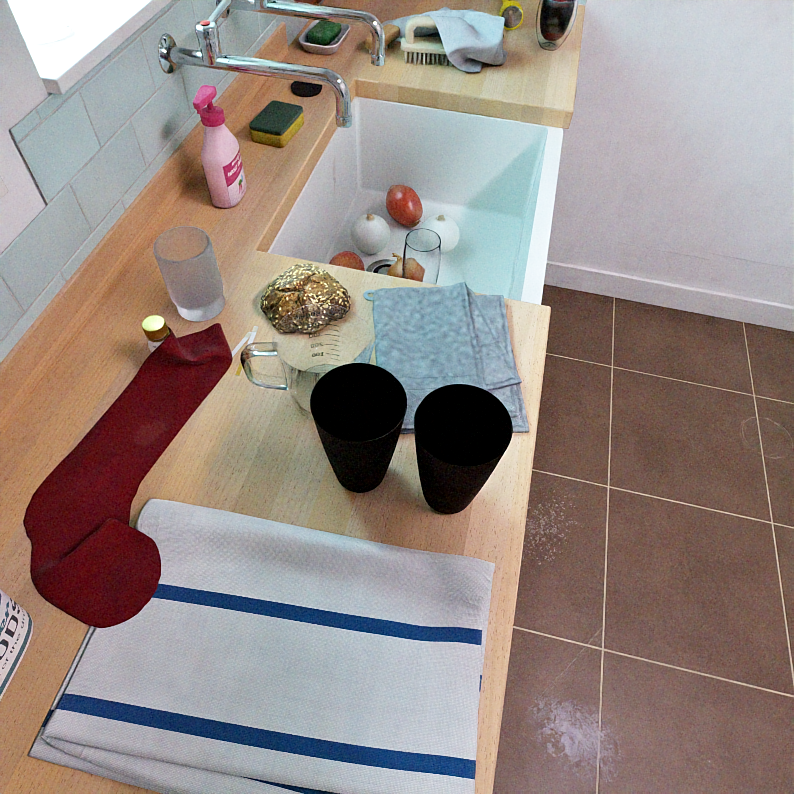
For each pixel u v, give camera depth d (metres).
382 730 0.518
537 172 1.225
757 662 1.411
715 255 1.912
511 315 0.822
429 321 0.790
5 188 0.631
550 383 1.892
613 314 2.082
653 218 1.864
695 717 1.338
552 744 1.301
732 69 1.485
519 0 1.457
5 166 0.629
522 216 1.353
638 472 1.710
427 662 0.552
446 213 1.359
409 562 0.586
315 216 1.131
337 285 0.810
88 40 0.702
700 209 1.801
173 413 0.710
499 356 0.762
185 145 0.945
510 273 1.247
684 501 1.659
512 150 1.240
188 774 0.495
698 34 1.444
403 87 1.193
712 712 1.345
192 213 0.935
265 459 0.679
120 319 0.799
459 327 0.785
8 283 0.662
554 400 1.853
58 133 0.686
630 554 1.564
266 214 0.938
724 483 1.696
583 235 1.975
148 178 0.879
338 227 1.303
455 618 0.572
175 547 0.598
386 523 0.637
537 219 1.009
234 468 0.671
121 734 0.509
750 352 1.993
